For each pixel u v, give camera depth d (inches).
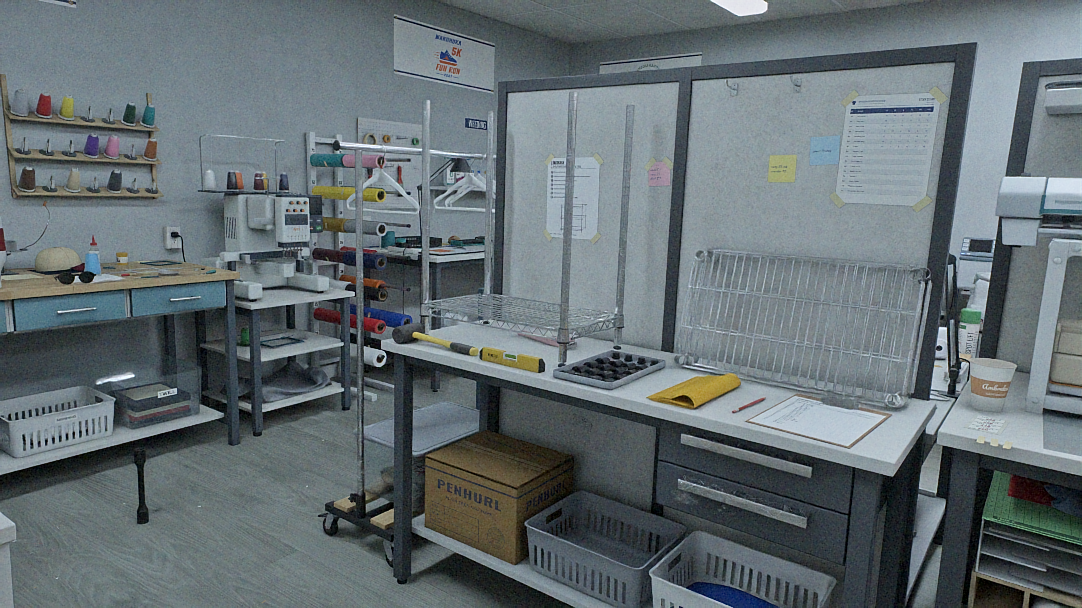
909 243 72.50
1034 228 67.23
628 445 95.56
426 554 103.97
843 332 73.48
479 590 95.34
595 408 73.71
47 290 112.61
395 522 95.08
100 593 92.75
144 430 132.86
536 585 83.51
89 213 141.60
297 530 109.90
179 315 158.33
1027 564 58.99
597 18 221.81
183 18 151.35
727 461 65.12
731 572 88.55
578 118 94.54
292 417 160.66
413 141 204.69
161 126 150.36
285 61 171.26
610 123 91.69
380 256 166.49
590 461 99.68
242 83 163.33
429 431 110.28
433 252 184.28
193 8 152.74
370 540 107.48
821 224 77.39
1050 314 63.07
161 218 152.63
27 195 133.16
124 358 150.28
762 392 73.37
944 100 69.31
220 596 92.53
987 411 64.53
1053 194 65.63
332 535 108.08
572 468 95.62
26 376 136.71
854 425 63.65
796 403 69.57
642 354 88.12
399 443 92.80
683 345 88.95
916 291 72.61
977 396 64.90
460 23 216.49
